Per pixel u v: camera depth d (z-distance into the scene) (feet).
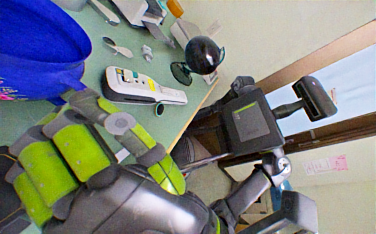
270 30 2.408
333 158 4.082
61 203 0.200
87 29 0.838
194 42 1.233
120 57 0.953
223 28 2.530
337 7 2.063
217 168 5.615
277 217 0.352
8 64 0.331
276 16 2.271
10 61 0.322
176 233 0.270
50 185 0.204
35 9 0.423
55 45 0.540
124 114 0.260
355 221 3.870
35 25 0.474
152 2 1.150
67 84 0.436
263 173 1.414
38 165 0.210
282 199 0.381
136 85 0.794
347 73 2.786
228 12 2.364
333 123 3.558
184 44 1.846
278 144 1.479
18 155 0.221
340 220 4.058
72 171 0.228
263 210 4.352
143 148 0.278
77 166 0.211
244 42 2.607
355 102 3.125
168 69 1.439
